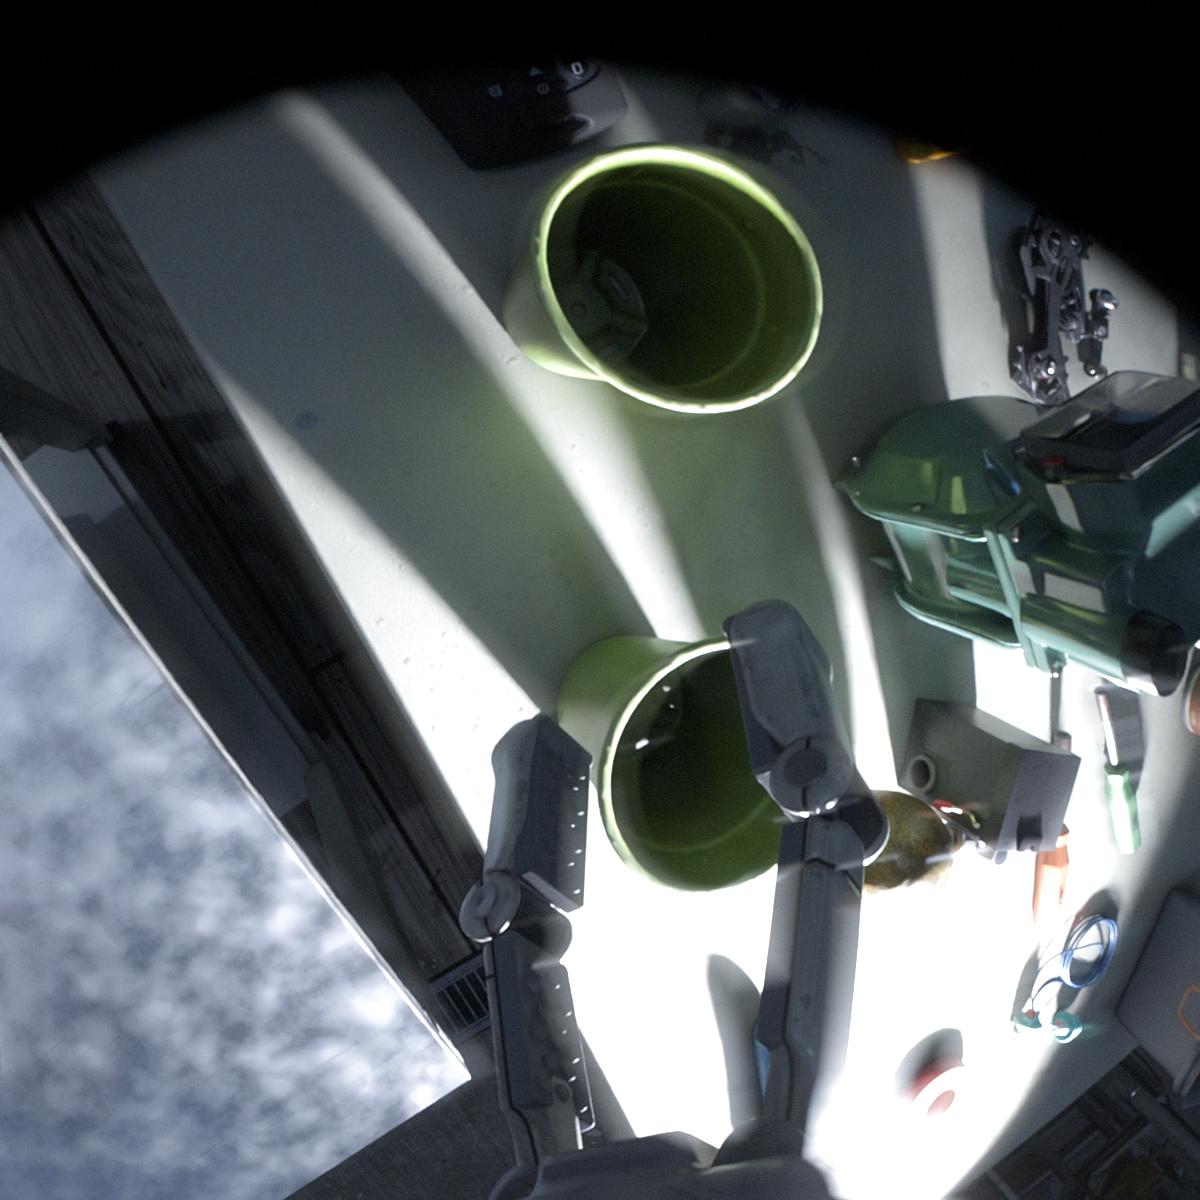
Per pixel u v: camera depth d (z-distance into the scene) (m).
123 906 0.431
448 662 0.384
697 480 0.363
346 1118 0.569
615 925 0.507
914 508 0.305
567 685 0.395
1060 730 0.527
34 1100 0.476
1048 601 0.271
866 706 0.474
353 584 0.347
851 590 0.424
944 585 0.342
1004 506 0.266
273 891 0.460
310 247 0.241
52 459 0.680
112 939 0.439
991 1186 2.342
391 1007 0.531
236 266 0.236
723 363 0.261
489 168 0.234
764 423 0.351
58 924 0.422
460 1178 1.843
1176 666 0.237
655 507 0.366
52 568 0.317
